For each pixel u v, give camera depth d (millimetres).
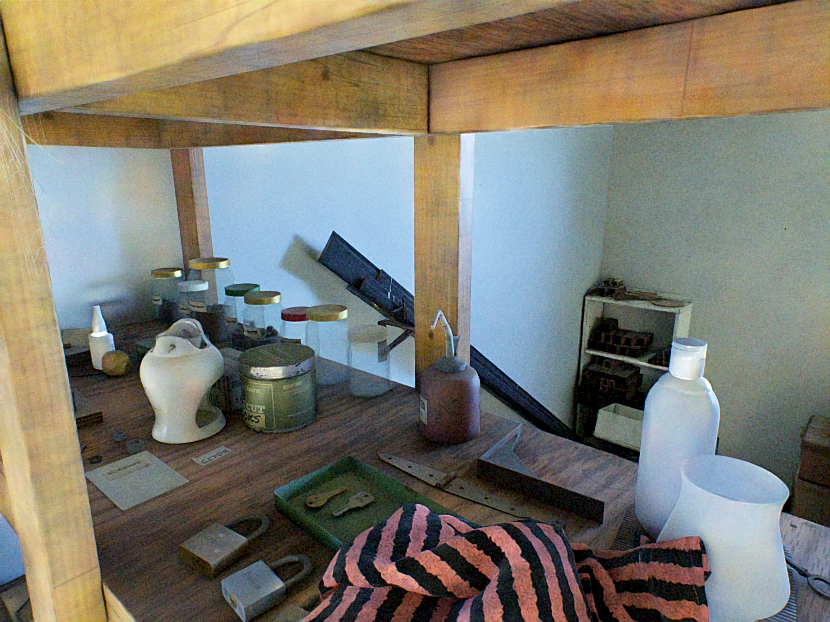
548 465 692
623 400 3317
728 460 466
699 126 2955
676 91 556
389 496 627
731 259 2974
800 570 503
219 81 534
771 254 2852
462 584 405
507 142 2455
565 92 630
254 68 267
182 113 513
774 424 2994
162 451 734
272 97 579
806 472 2581
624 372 3262
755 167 2826
